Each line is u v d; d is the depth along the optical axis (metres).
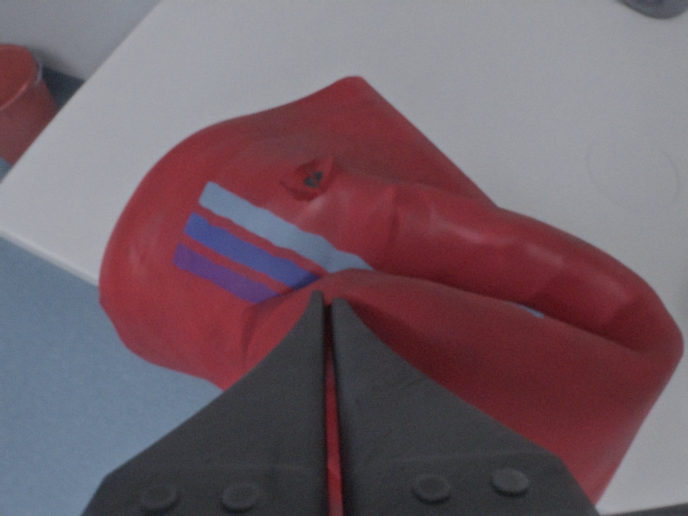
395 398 0.077
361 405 0.075
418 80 0.325
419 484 0.055
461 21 0.351
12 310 1.162
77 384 1.085
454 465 0.059
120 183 0.292
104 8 1.063
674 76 0.329
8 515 0.960
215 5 0.361
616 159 0.297
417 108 0.314
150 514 0.051
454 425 0.068
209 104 0.318
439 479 0.056
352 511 0.055
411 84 0.324
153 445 0.065
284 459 0.062
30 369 1.099
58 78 1.463
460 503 0.053
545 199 0.285
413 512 0.052
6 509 0.965
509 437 0.065
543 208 0.282
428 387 0.080
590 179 0.291
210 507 0.053
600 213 0.280
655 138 0.304
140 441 1.032
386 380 0.083
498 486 0.054
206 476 0.058
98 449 1.024
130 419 1.052
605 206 0.282
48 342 1.127
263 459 0.061
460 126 0.308
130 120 0.314
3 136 1.189
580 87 0.323
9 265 1.215
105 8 1.062
